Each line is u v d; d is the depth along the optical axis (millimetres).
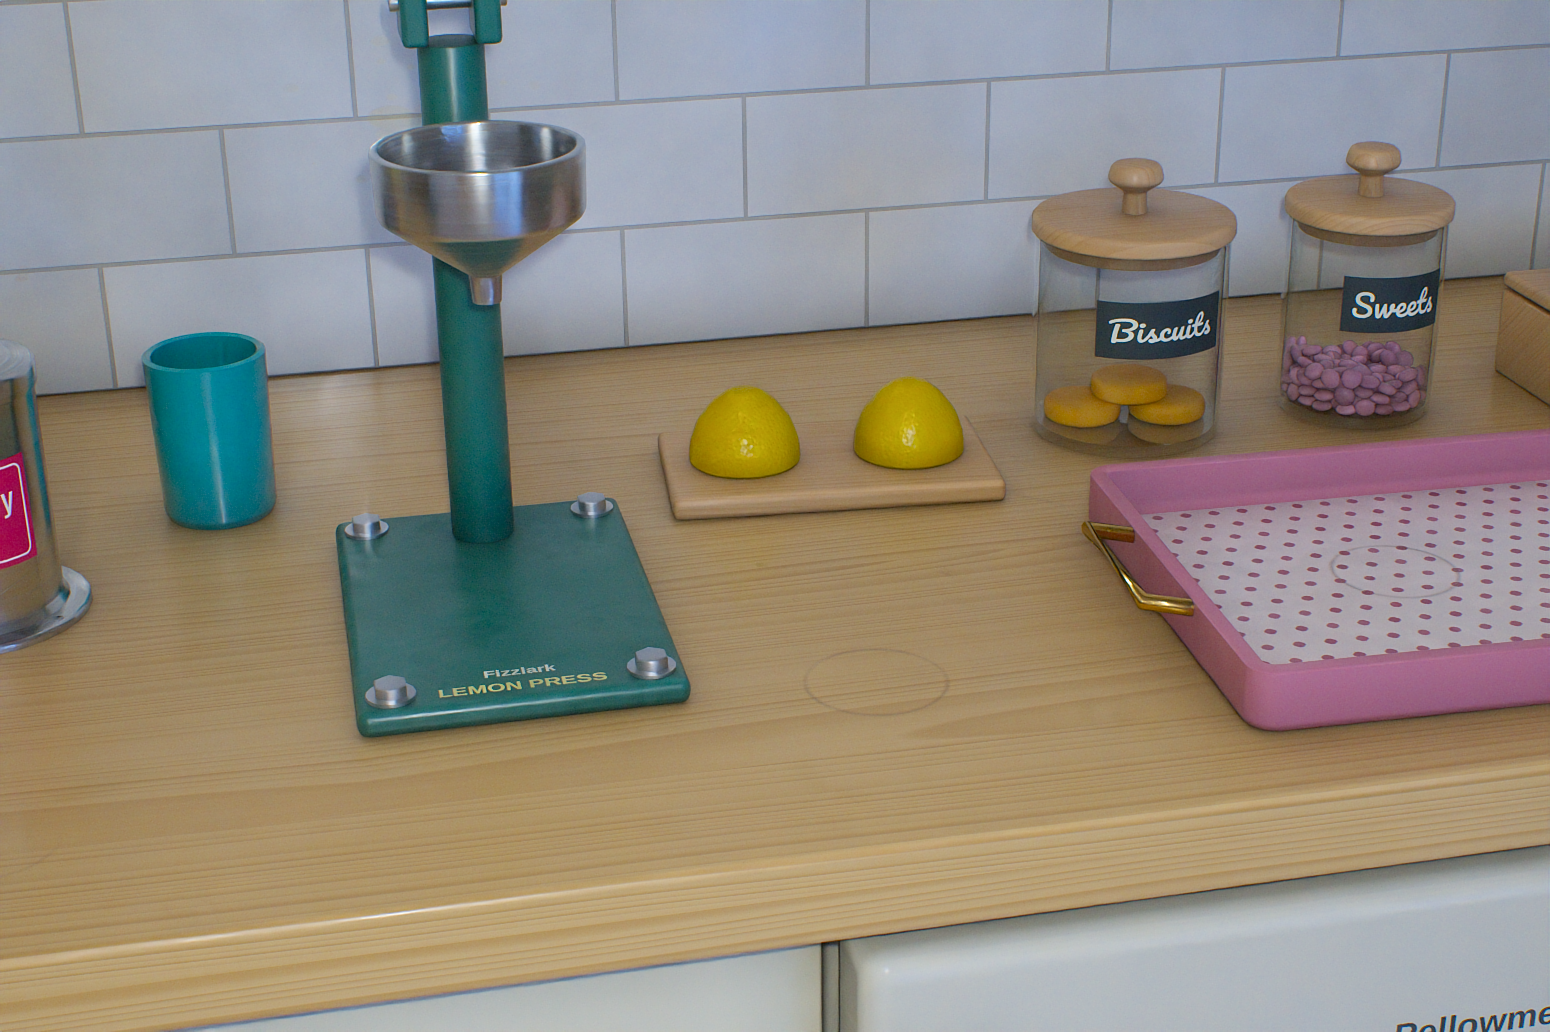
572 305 1386
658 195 1371
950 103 1389
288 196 1324
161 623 1060
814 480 1177
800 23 1350
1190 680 996
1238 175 1448
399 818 898
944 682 997
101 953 819
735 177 1377
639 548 1131
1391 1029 963
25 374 1021
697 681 1001
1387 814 919
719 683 999
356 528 1117
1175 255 1182
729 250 1394
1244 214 1459
